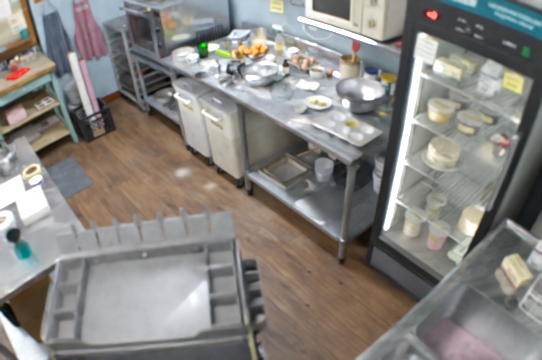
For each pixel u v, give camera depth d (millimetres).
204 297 1357
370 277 2577
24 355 1902
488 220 1665
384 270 2492
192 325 1287
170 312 1318
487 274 1508
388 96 2322
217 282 1392
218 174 3246
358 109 2127
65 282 1386
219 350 1497
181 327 1282
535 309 1391
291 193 2737
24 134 3498
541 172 1970
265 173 2795
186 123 3127
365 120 2154
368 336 2307
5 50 2897
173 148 3498
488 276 1501
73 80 3694
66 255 1407
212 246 1451
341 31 1921
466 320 1574
